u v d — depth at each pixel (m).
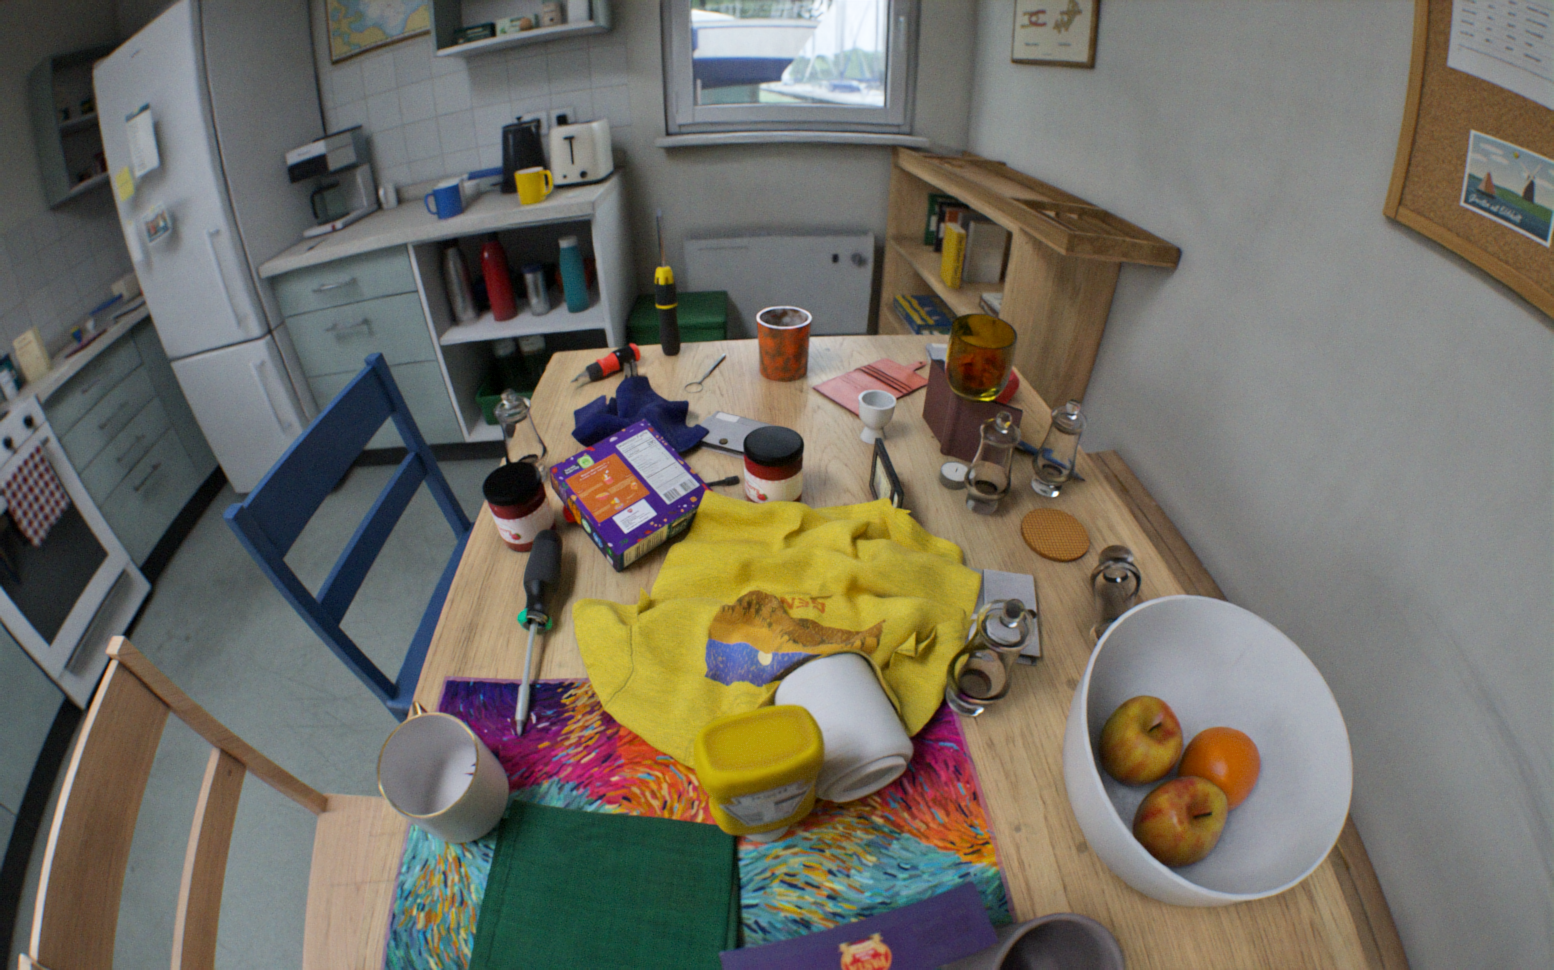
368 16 1.286
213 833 0.336
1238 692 0.363
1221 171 0.765
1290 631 0.684
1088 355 1.277
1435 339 0.399
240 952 0.517
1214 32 0.661
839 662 0.391
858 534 0.572
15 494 0.597
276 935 0.590
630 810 0.365
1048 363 1.283
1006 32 1.407
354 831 0.527
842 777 0.337
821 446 0.734
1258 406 0.774
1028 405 0.820
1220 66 0.680
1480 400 0.332
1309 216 0.591
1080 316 1.209
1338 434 0.597
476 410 1.863
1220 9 0.622
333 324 1.469
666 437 0.699
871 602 0.505
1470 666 0.319
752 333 2.182
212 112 0.919
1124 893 0.288
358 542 0.714
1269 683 0.340
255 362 1.372
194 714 0.381
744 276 2.038
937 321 1.955
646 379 0.833
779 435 0.615
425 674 0.446
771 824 0.321
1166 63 0.817
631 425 0.640
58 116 0.672
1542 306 0.208
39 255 0.818
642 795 0.376
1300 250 0.627
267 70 1.093
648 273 2.087
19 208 0.645
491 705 0.428
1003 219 1.131
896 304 2.132
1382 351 0.497
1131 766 0.329
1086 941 0.212
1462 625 0.346
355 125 1.534
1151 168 0.960
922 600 0.489
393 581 1.451
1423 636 0.412
